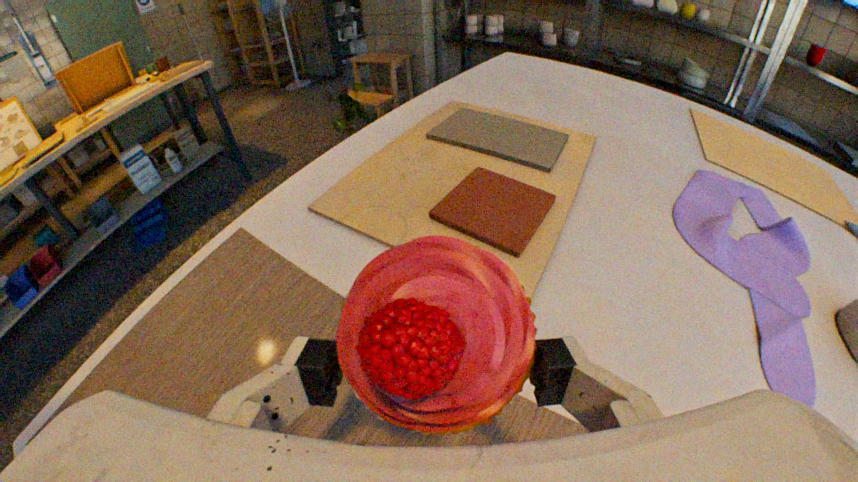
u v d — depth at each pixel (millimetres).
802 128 1103
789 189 357
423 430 85
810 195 346
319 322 248
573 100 553
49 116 1862
